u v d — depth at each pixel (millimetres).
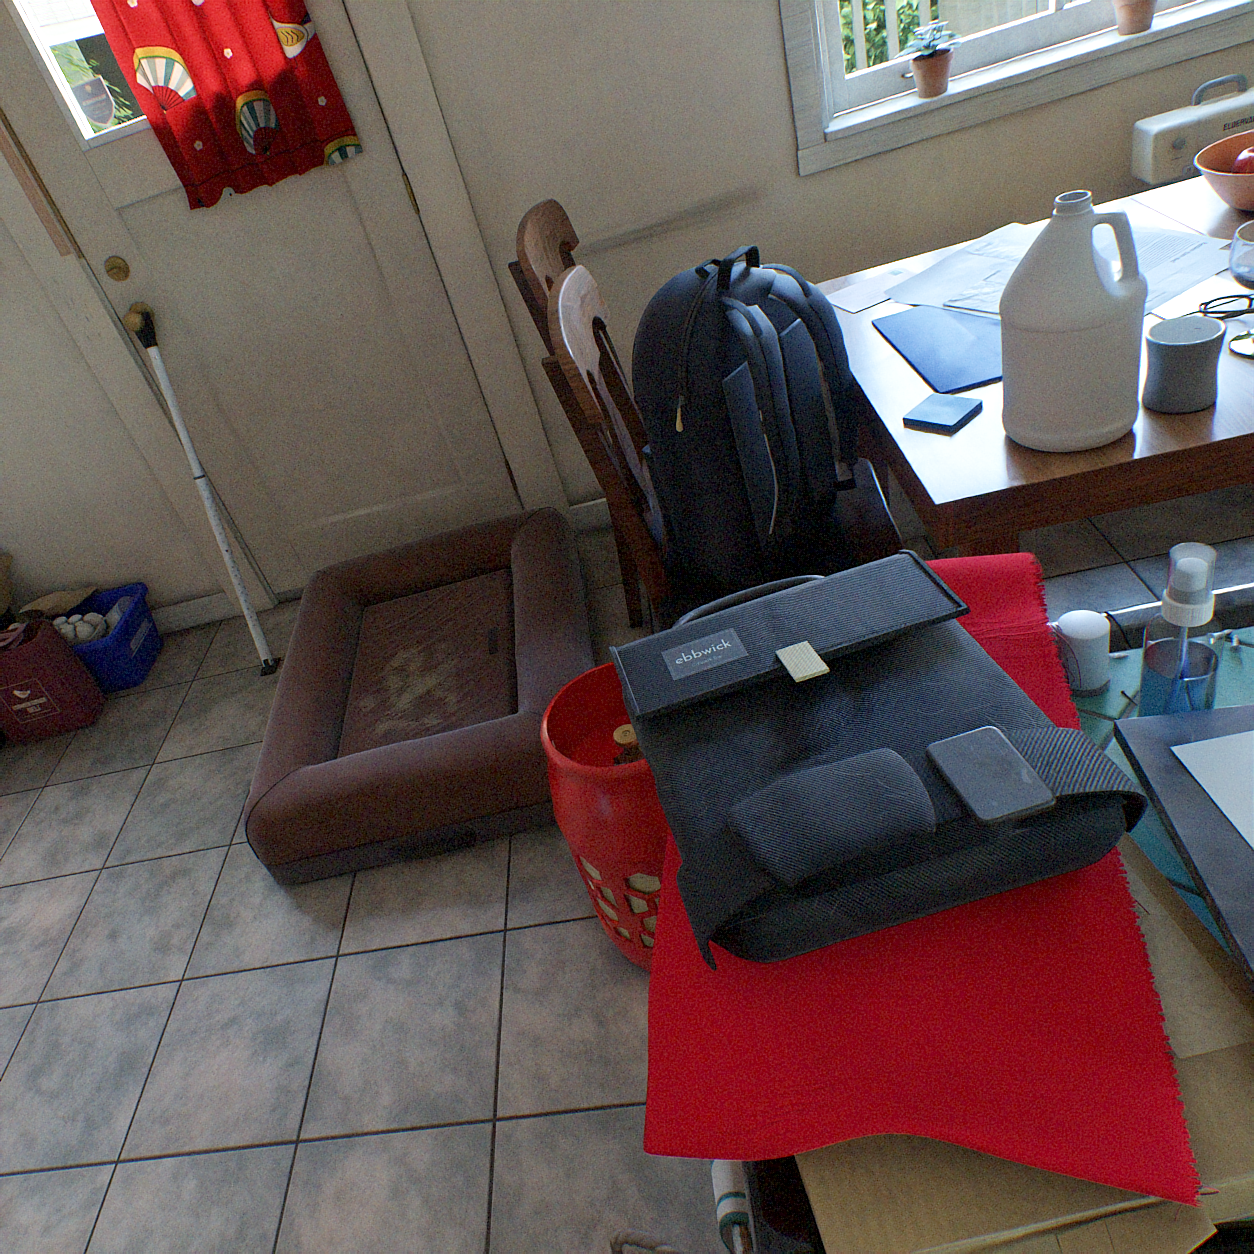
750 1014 509
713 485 1494
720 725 615
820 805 521
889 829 498
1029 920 507
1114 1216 406
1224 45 2047
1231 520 2069
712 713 626
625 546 2247
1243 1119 416
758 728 602
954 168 2224
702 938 511
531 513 2595
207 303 2496
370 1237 1419
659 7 2057
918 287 1708
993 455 1234
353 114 2205
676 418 1456
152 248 2417
